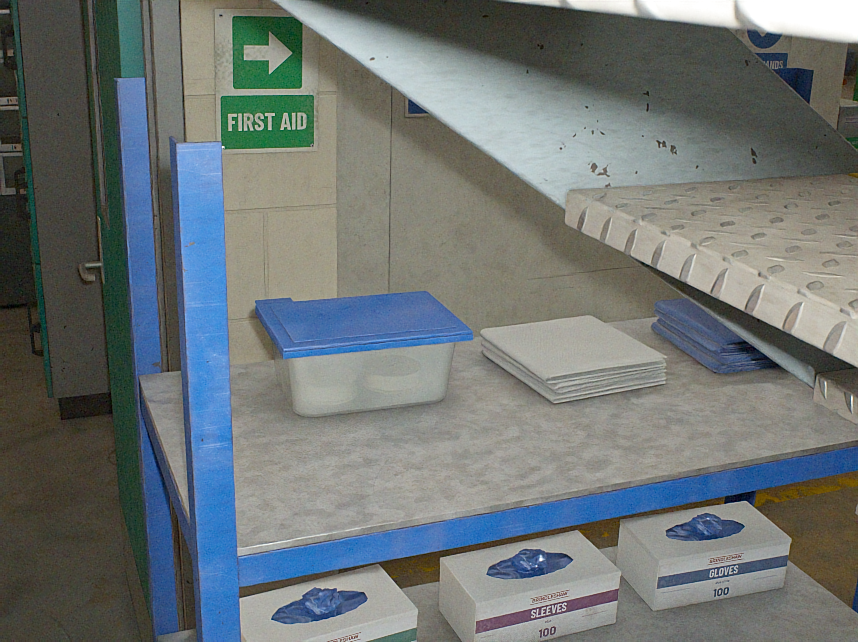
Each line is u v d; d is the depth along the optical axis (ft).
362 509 3.328
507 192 10.524
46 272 13.620
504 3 2.483
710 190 2.728
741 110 2.821
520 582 4.709
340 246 10.053
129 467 8.998
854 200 2.664
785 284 1.959
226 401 2.915
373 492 3.435
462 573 4.765
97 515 11.924
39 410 14.569
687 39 2.693
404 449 3.738
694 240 2.236
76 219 13.553
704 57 2.728
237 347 7.179
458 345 4.742
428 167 10.132
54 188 13.335
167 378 4.294
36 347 16.844
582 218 2.629
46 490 12.434
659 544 5.040
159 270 6.893
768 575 5.147
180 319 2.873
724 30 2.725
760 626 4.899
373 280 10.288
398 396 4.182
